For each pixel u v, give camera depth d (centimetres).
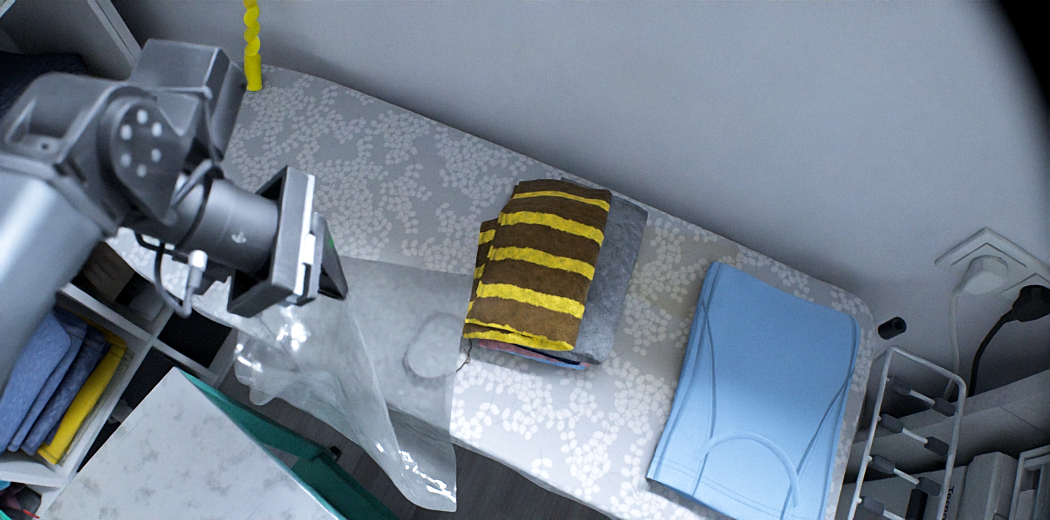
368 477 146.5
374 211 69.2
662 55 52.3
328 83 75.8
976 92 38.5
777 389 57.9
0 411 92.0
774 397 57.6
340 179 70.9
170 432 63.4
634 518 56.9
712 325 60.3
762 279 64.8
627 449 59.2
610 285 60.2
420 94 75.1
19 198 23.7
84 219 26.8
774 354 59.1
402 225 68.5
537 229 61.7
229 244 38.0
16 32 91.5
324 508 60.3
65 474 110.5
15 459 103.1
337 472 126.9
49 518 60.5
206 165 34.9
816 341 59.3
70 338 97.9
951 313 58.0
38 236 24.5
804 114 49.9
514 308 58.6
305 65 80.9
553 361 61.8
